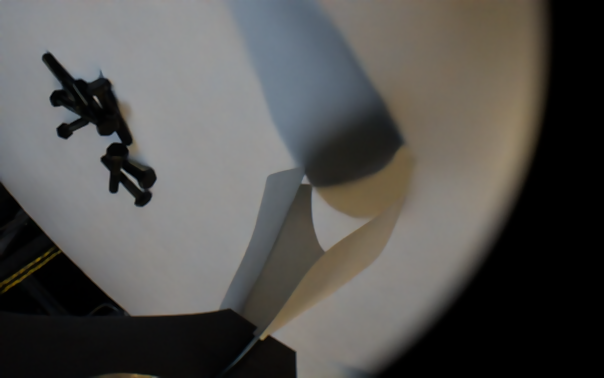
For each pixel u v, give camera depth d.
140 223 0.279
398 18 0.078
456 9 0.064
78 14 0.193
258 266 0.069
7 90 0.367
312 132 0.116
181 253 0.252
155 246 0.284
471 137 0.068
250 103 0.132
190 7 0.133
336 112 0.105
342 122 0.104
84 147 0.281
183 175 0.192
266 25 0.112
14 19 0.262
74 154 0.308
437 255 0.085
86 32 0.195
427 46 0.074
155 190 0.227
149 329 0.053
